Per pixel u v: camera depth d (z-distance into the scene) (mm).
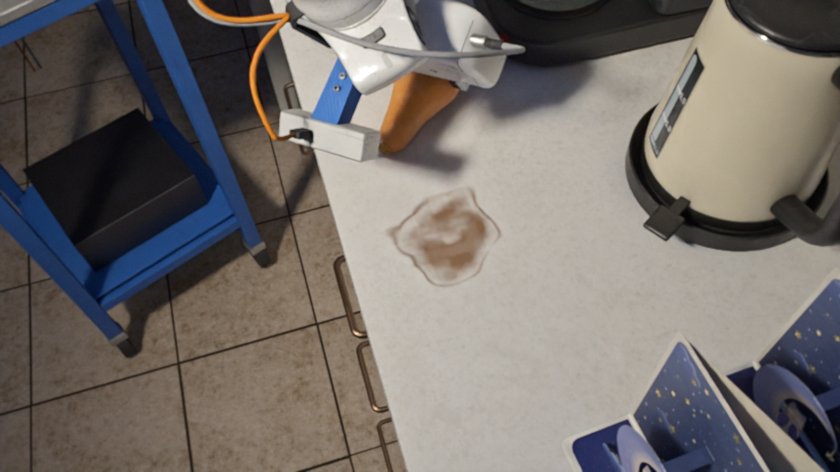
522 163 739
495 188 723
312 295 1702
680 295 653
